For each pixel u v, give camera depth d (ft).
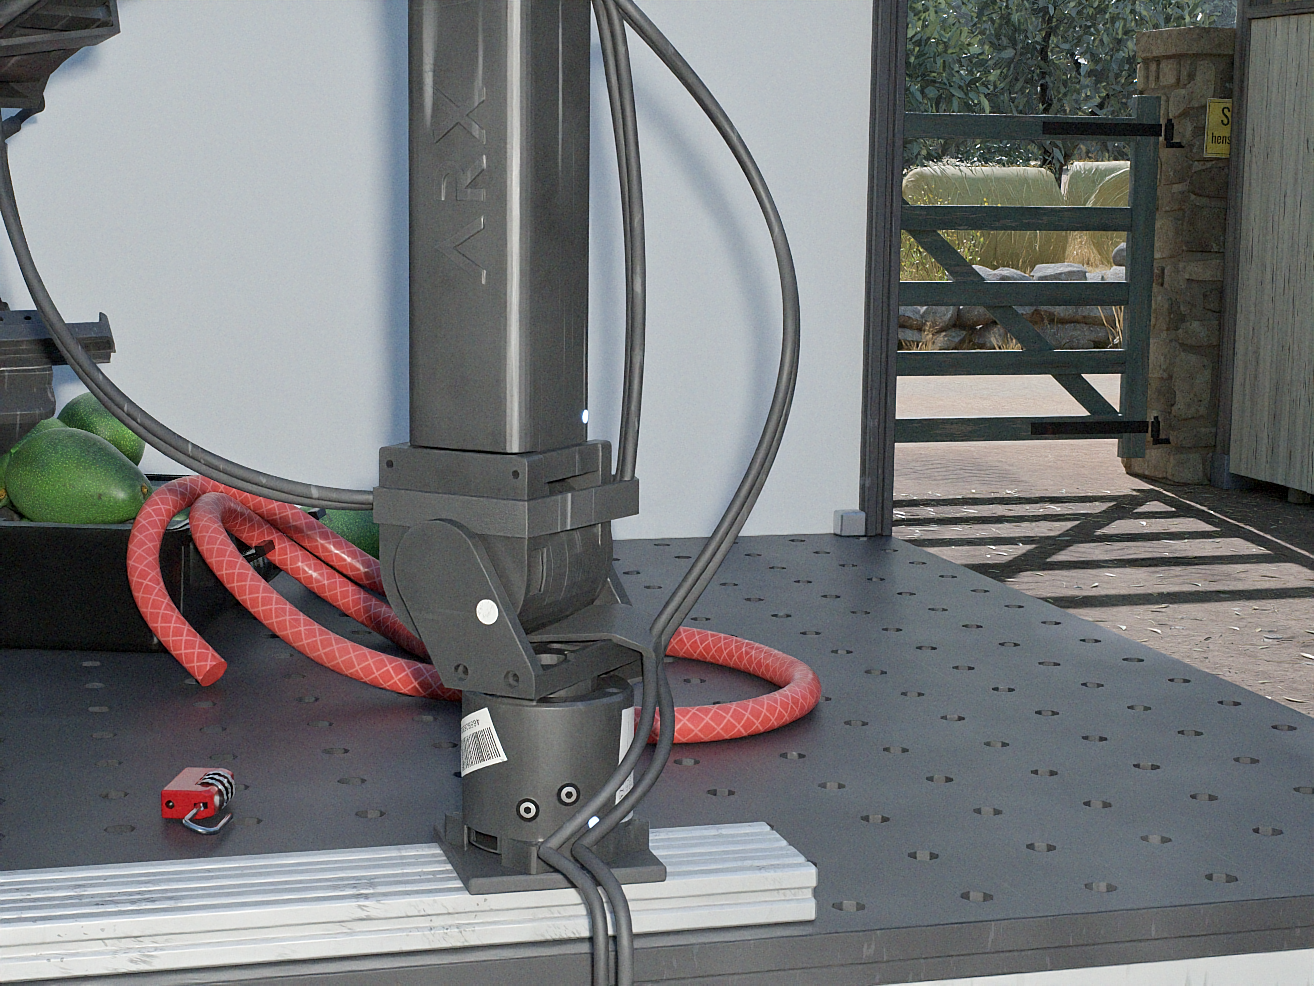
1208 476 26.896
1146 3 144.783
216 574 3.896
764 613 4.573
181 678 3.932
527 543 2.558
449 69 2.552
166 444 2.674
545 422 2.609
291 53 5.078
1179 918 2.797
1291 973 2.892
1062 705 3.828
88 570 4.088
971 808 3.206
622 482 2.686
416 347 2.616
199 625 4.256
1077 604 19.471
